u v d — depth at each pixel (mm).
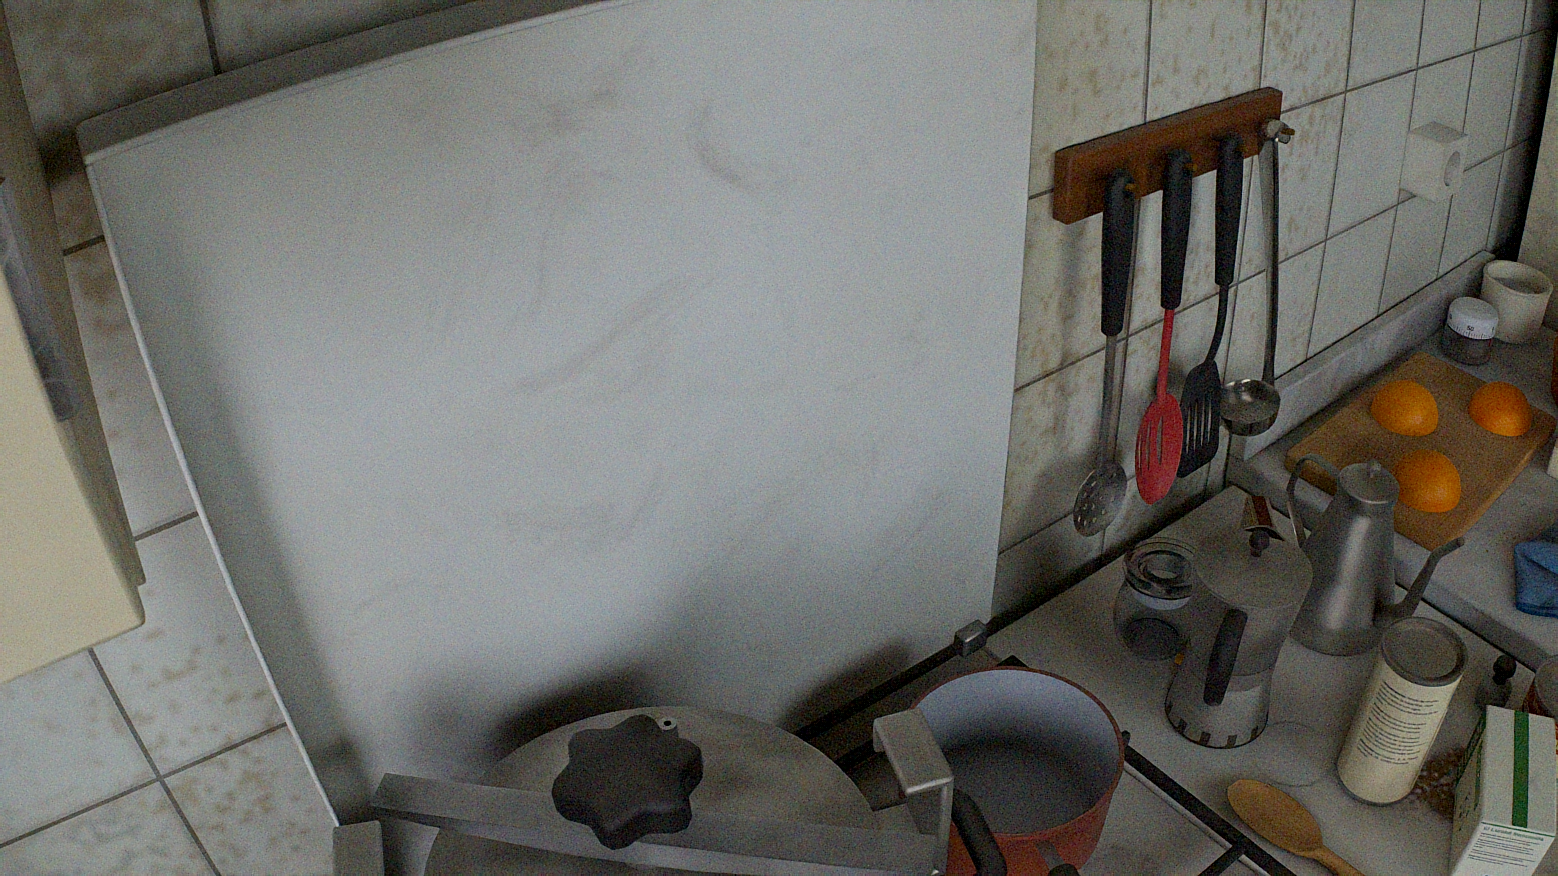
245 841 653
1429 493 981
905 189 656
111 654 554
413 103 474
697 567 701
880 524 781
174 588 562
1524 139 1294
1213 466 1111
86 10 424
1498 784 689
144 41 445
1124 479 933
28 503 189
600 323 582
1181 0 801
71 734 556
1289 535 1035
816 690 828
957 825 613
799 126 594
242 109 394
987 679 786
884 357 709
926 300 707
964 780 793
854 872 510
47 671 534
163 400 426
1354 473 866
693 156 567
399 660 605
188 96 406
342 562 557
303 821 672
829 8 570
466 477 578
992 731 813
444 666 625
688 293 604
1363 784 770
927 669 972
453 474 572
